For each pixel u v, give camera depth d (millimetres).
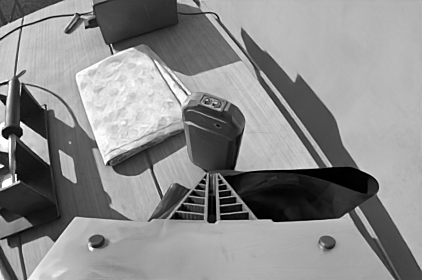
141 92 368
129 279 68
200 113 220
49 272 66
